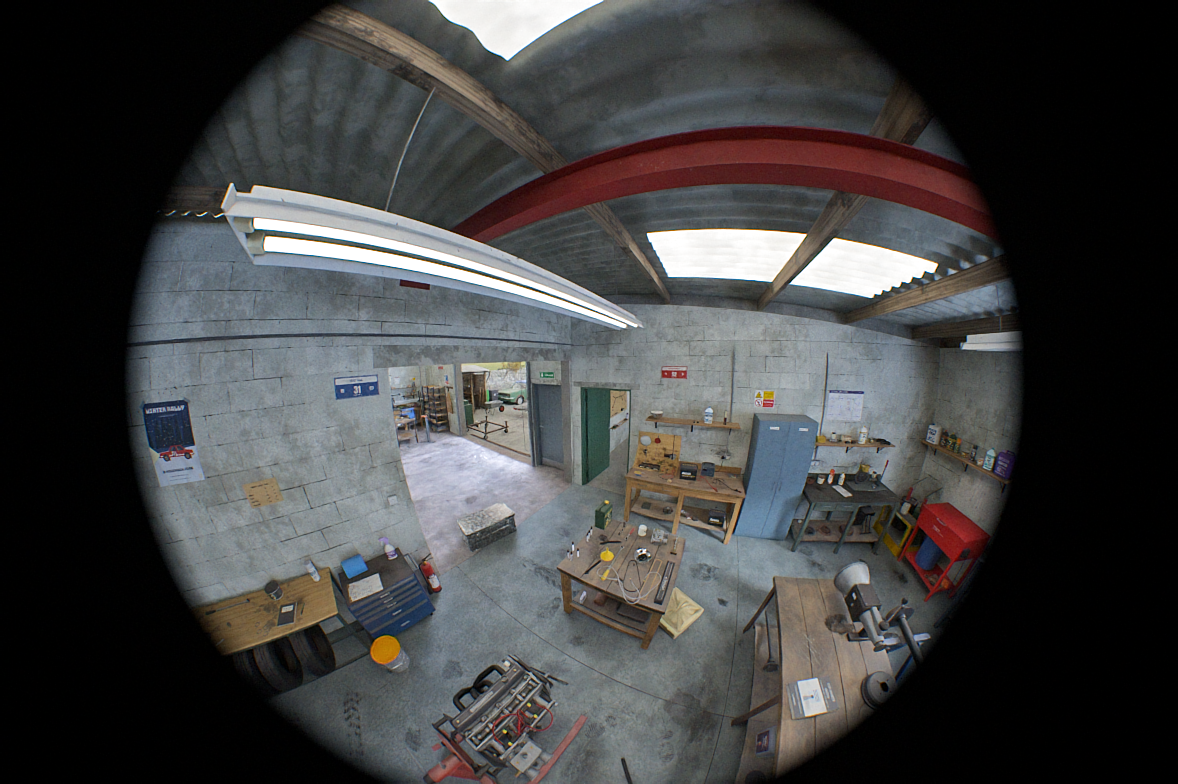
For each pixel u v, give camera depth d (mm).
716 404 2865
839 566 1112
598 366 3899
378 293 1505
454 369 6956
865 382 1568
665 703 577
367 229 237
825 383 1942
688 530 2692
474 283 612
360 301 1377
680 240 1527
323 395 1159
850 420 1716
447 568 2004
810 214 687
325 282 1090
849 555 1152
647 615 1351
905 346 1116
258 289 627
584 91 418
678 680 748
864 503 1181
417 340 1883
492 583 1905
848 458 1706
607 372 3813
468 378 11809
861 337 1564
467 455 5666
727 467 2751
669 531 2747
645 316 3354
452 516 3076
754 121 364
